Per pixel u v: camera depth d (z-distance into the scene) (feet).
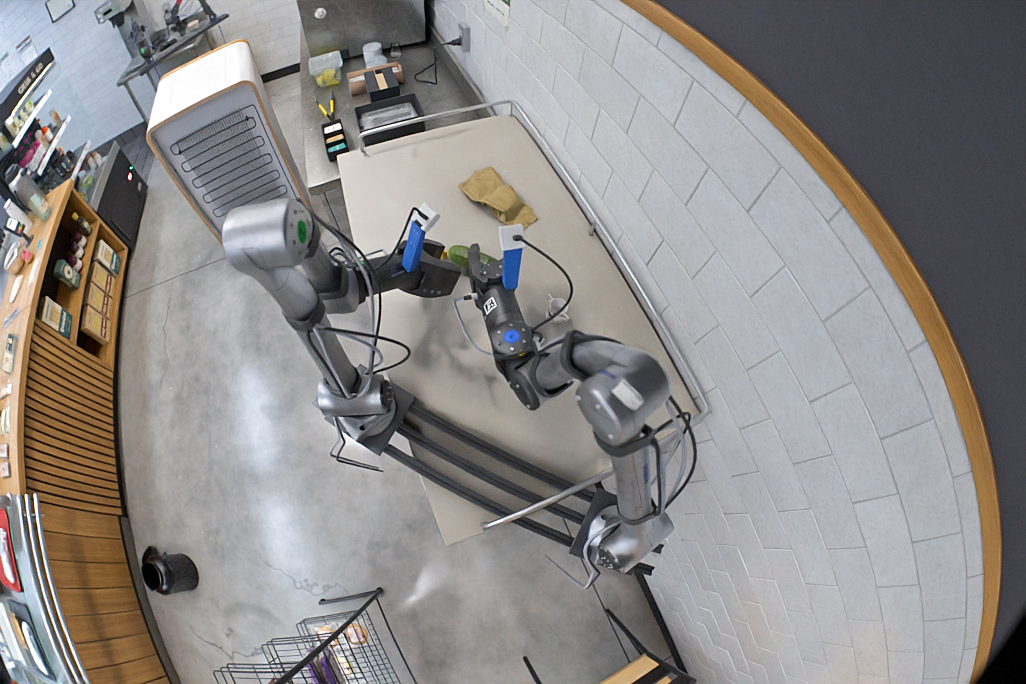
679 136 1.990
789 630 1.487
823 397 1.408
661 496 1.270
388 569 4.352
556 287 2.872
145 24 6.313
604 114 2.605
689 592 2.969
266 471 4.921
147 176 8.195
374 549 4.494
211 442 5.024
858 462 1.177
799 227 1.403
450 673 3.509
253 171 5.459
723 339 2.098
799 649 1.324
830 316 1.328
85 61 6.149
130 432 4.812
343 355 1.665
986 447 0.455
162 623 3.041
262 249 1.053
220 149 4.805
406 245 2.209
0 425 2.034
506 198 3.148
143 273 6.584
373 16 5.264
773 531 1.789
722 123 1.660
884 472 1.010
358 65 5.654
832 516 1.312
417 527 4.722
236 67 4.355
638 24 1.928
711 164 1.830
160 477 4.523
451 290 2.557
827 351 1.363
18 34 3.657
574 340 1.334
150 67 6.271
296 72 10.585
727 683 2.185
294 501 4.737
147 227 7.252
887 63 0.743
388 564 4.393
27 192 3.600
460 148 3.627
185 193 4.780
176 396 5.335
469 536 1.961
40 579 1.173
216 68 4.398
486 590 4.269
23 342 2.774
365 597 4.083
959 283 0.665
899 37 0.646
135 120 8.709
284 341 6.085
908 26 0.589
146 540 3.842
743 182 1.659
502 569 4.447
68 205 4.753
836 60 0.950
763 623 1.795
